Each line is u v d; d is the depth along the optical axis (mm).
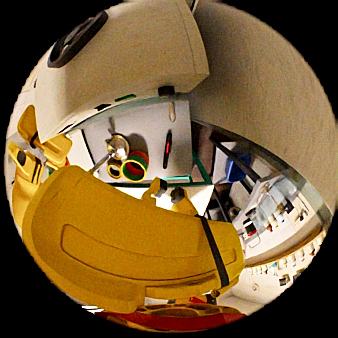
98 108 86
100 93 51
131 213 51
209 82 158
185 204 107
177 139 289
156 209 65
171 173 350
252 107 77
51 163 110
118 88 55
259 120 73
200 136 1145
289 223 328
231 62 70
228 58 69
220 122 168
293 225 269
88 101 53
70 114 55
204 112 240
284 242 284
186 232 61
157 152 307
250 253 755
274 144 59
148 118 252
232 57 61
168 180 1465
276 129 52
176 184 608
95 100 60
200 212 742
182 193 114
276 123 50
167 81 66
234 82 88
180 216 72
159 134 278
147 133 274
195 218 79
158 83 68
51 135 68
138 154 277
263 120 67
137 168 333
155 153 308
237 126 118
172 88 82
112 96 70
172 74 51
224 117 148
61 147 134
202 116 263
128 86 59
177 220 67
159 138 284
